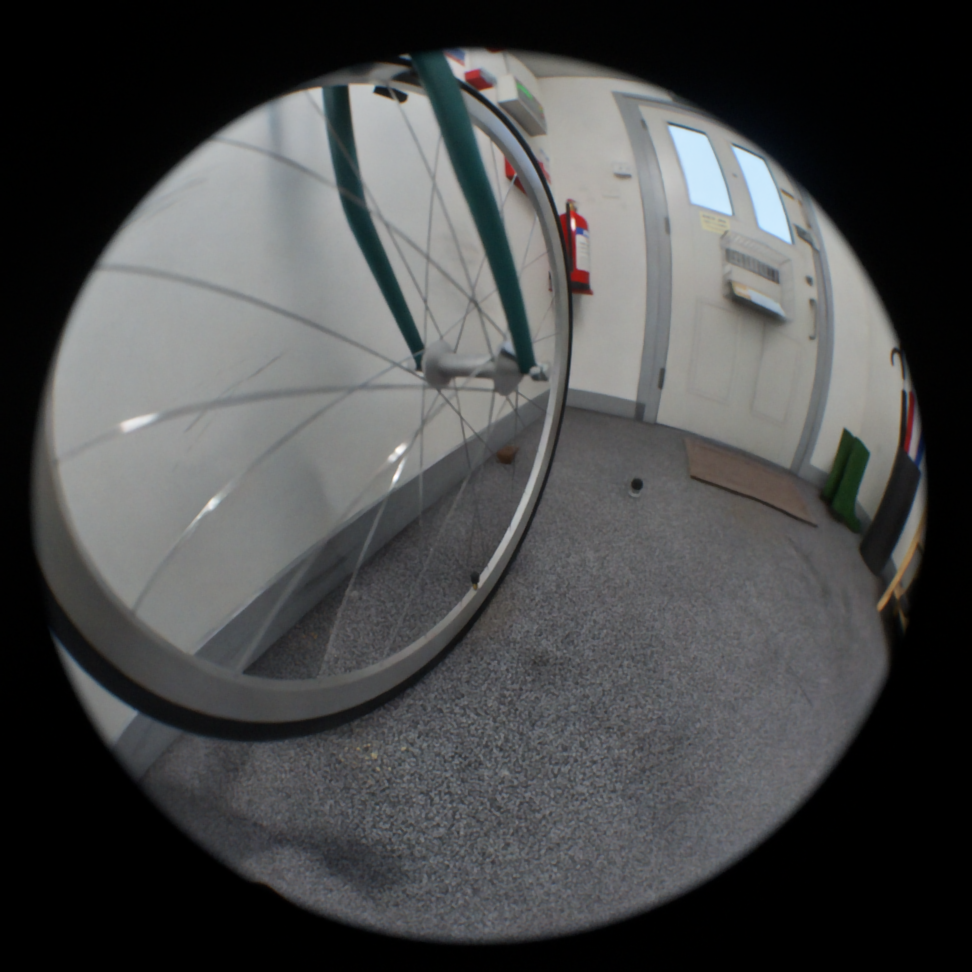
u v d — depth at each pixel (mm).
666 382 1028
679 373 972
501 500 656
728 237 412
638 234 707
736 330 704
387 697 220
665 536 525
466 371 223
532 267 773
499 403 842
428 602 424
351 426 411
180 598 197
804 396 596
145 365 111
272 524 325
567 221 689
